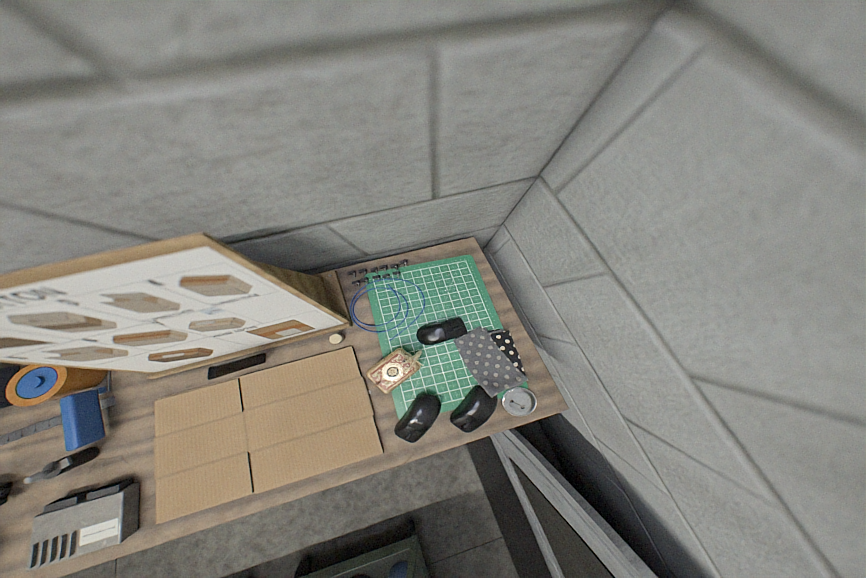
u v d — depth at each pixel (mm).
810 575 218
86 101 121
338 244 401
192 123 145
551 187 333
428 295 476
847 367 145
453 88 168
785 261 150
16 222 183
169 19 101
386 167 234
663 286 236
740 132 146
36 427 391
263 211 253
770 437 201
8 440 384
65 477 369
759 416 202
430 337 413
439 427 398
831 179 123
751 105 137
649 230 226
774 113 131
